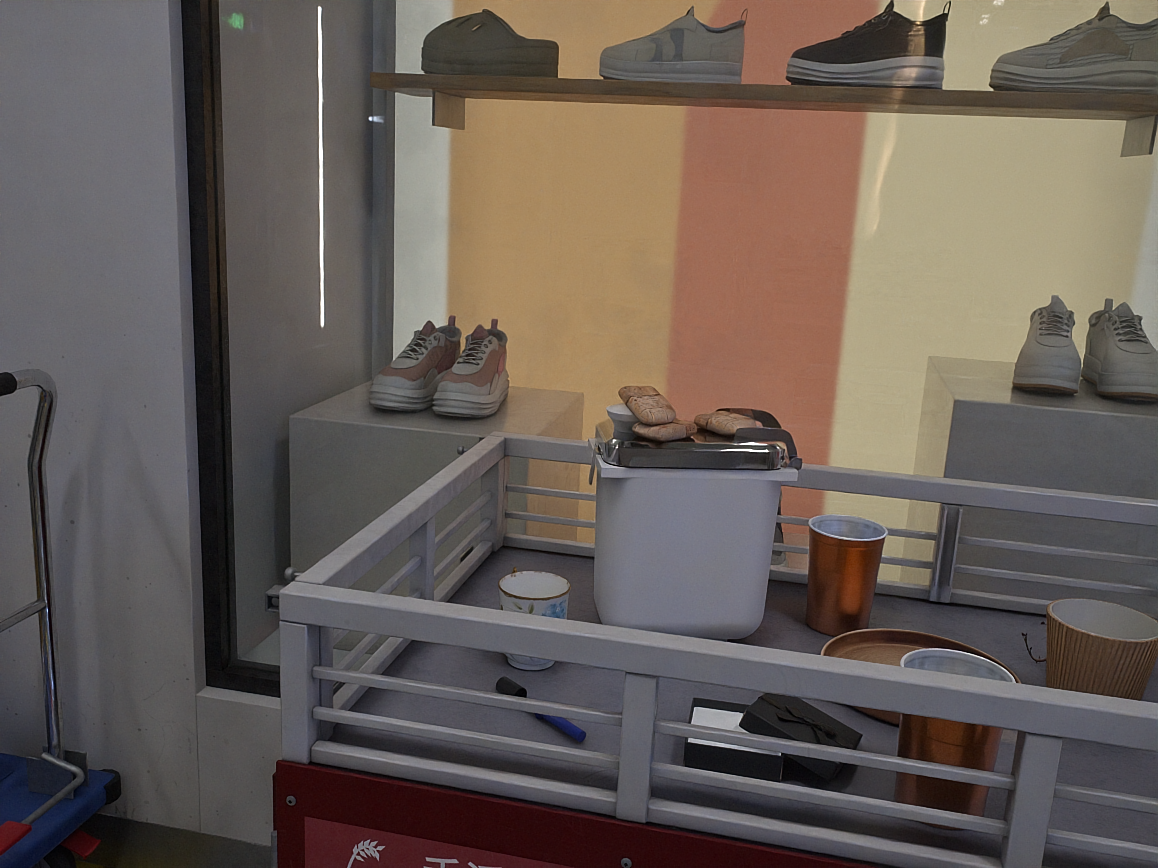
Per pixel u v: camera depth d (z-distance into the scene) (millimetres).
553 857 867
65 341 1626
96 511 1682
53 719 1665
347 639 1886
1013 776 784
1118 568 1561
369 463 1800
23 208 1592
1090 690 1011
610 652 821
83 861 1843
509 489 1442
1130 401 1608
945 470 1587
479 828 877
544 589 1149
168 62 1489
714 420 1160
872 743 999
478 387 1839
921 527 1794
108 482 1665
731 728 976
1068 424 1533
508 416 1887
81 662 1754
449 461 1766
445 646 1155
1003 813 897
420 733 886
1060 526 1566
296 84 1840
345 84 2024
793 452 1135
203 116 1527
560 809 871
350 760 903
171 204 1536
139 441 1636
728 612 1164
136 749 1768
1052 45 1700
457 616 845
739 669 800
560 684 1082
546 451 1409
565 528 2072
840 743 939
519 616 850
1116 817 900
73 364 1632
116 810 1806
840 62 1764
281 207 1831
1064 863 835
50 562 1613
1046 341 1641
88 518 1688
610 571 1150
